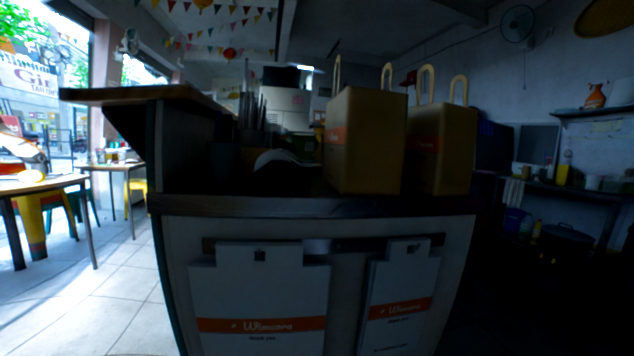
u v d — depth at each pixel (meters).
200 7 2.485
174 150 0.401
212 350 0.384
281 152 0.412
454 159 0.475
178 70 4.961
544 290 1.278
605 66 1.531
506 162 2.402
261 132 0.680
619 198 1.129
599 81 1.475
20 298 1.025
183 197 0.363
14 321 0.909
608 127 1.499
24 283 1.123
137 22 2.824
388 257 0.433
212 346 0.383
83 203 1.241
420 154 0.524
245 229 0.393
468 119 0.471
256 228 0.396
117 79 2.651
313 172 0.738
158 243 0.369
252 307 0.388
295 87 1.582
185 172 0.467
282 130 1.338
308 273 0.400
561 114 1.731
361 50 5.084
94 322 0.914
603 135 1.525
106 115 0.361
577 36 1.661
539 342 0.955
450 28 3.398
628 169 1.389
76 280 1.177
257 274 0.382
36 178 0.939
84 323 0.901
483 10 2.573
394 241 0.429
